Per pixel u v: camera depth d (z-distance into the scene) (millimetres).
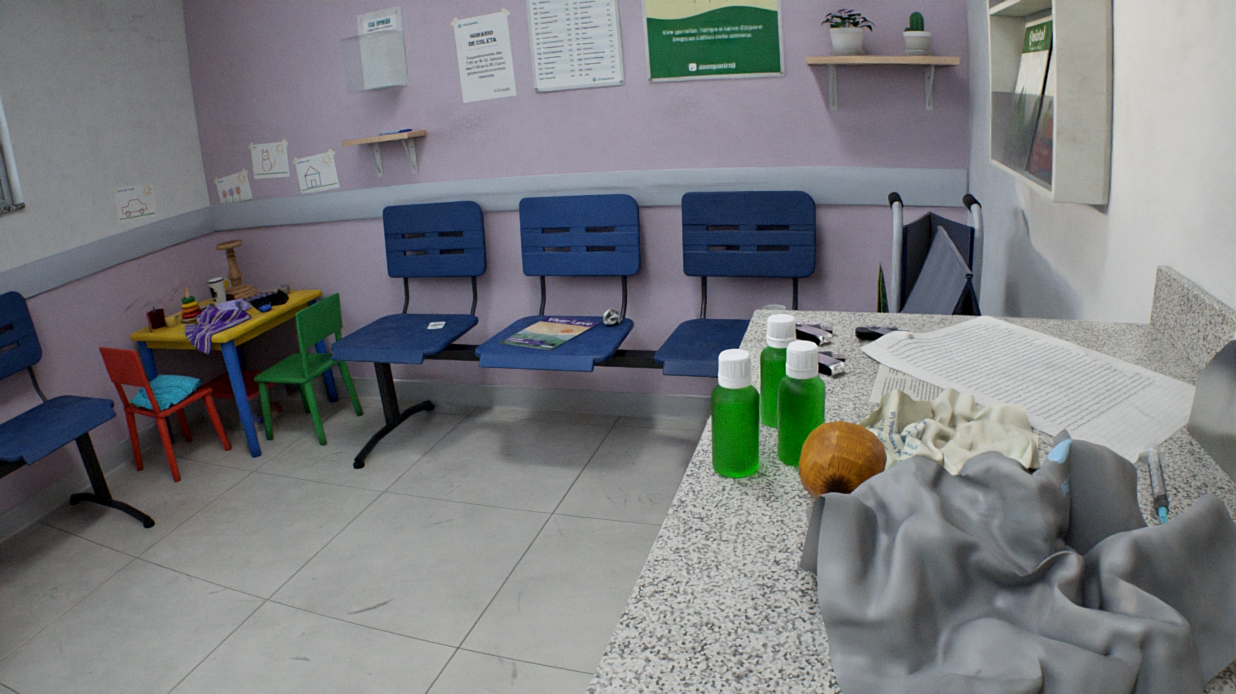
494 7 2338
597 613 1703
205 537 2090
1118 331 698
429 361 2947
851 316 809
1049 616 280
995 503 344
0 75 1958
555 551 1959
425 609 1749
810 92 2150
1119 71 795
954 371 637
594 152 2430
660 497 2183
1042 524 320
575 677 1503
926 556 325
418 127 2586
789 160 2248
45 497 2233
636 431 2616
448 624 1692
